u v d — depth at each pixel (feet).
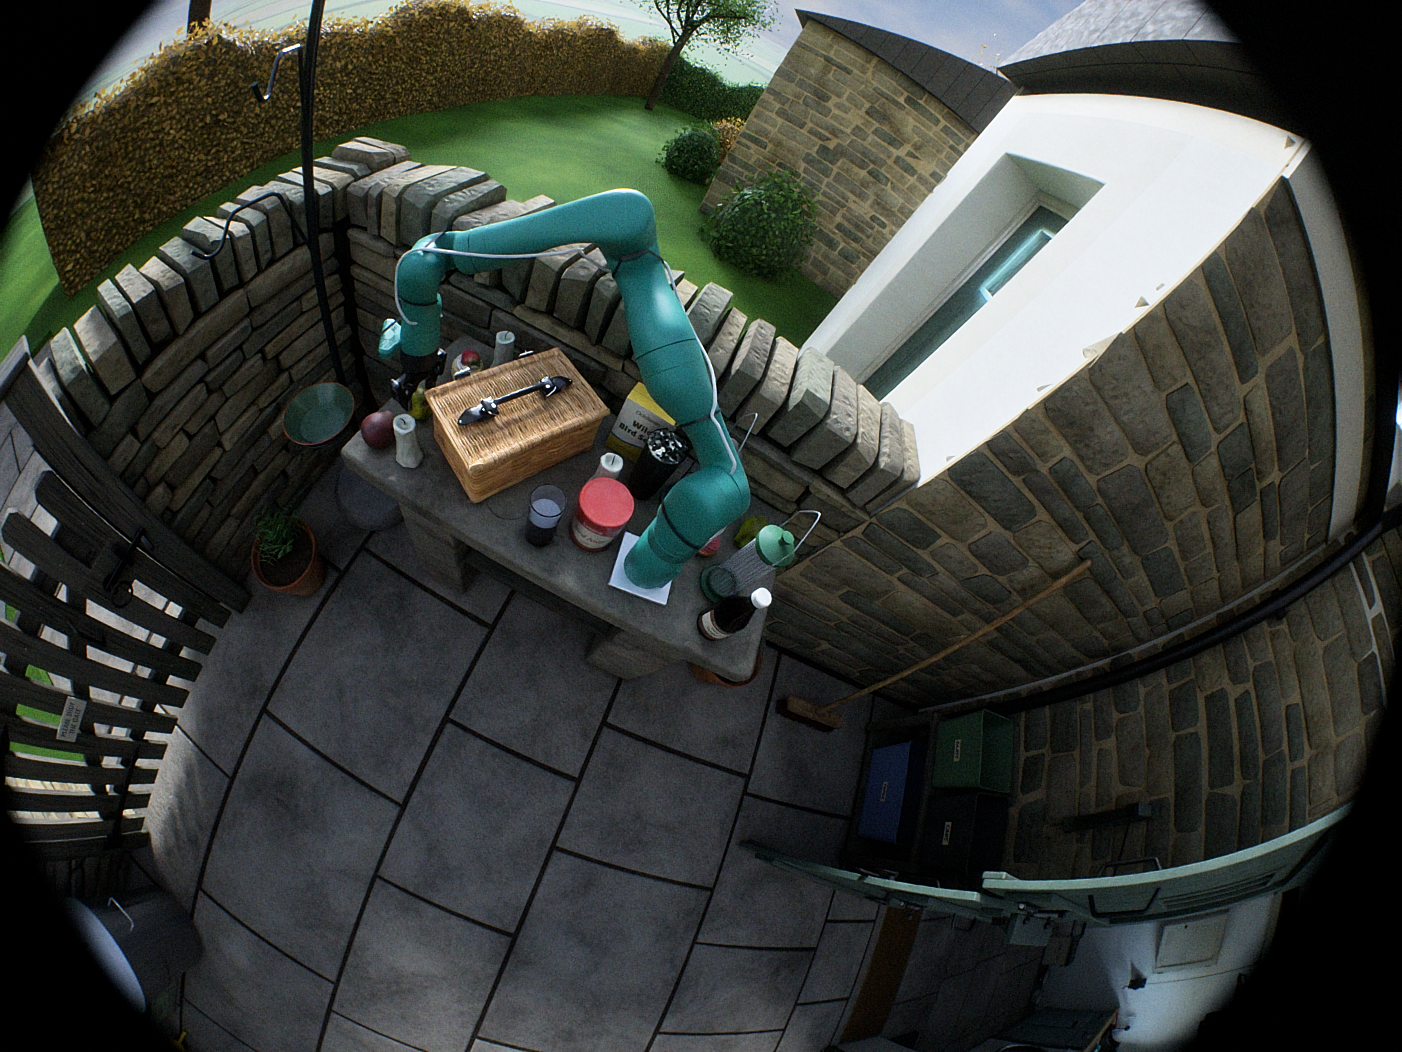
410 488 2.386
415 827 3.145
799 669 5.982
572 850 3.705
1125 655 3.393
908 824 4.930
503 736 4.033
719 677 4.763
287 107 4.986
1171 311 1.159
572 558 2.660
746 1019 3.032
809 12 5.873
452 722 3.882
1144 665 2.904
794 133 9.350
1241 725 1.351
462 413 2.257
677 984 3.166
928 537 3.370
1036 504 2.655
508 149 10.127
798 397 2.856
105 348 0.822
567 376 2.779
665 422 2.783
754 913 3.959
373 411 4.927
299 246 2.277
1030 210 3.650
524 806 3.754
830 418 2.907
